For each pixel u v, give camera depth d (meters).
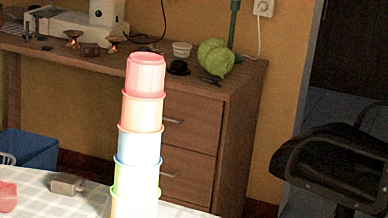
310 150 2.740
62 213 1.423
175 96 2.644
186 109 2.646
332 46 4.976
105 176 3.511
